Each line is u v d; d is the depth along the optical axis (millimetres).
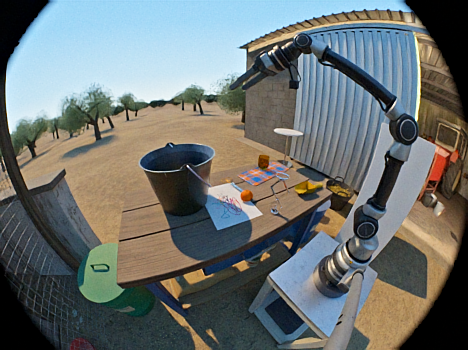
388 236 639
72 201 700
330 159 2346
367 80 176
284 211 617
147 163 589
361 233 259
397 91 926
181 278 755
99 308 519
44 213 475
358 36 1059
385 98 162
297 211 612
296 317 525
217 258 432
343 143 2017
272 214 604
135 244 437
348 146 1957
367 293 270
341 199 1535
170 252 429
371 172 759
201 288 738
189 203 562
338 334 63
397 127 155
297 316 530
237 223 562
